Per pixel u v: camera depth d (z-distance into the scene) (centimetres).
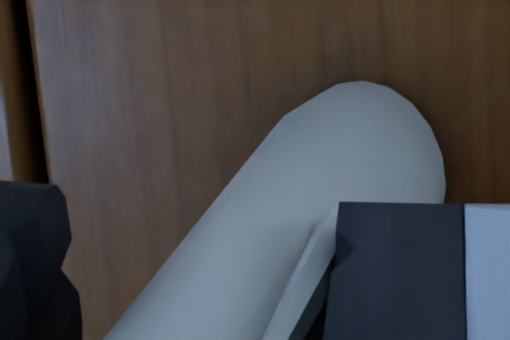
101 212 14.2
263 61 13.1
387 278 7.8
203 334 7.7
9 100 14.2
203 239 9.1
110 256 14.4
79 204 14.3
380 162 10.9
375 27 12.6
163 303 8.1
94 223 14.3
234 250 8.8
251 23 13.0
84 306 14.7
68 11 13.6
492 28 12.2
